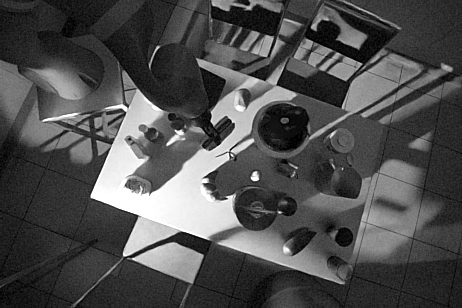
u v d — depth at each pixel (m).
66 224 1.597
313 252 0.930
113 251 1.586
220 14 1.155
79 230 1.595
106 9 0.424
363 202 0.970
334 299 1.332
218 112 0.997
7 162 1.634
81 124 1.707
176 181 0.945
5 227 1.571
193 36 1.856
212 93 0.962
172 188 0.940
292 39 1.895
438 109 1.869
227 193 0.948
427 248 1.694
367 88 1.863
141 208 0.923
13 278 0.923
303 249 0.929
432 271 1.670
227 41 1.863
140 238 1.171
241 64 1.339
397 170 1.773
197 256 1.172
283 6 1.025
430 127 1.841
